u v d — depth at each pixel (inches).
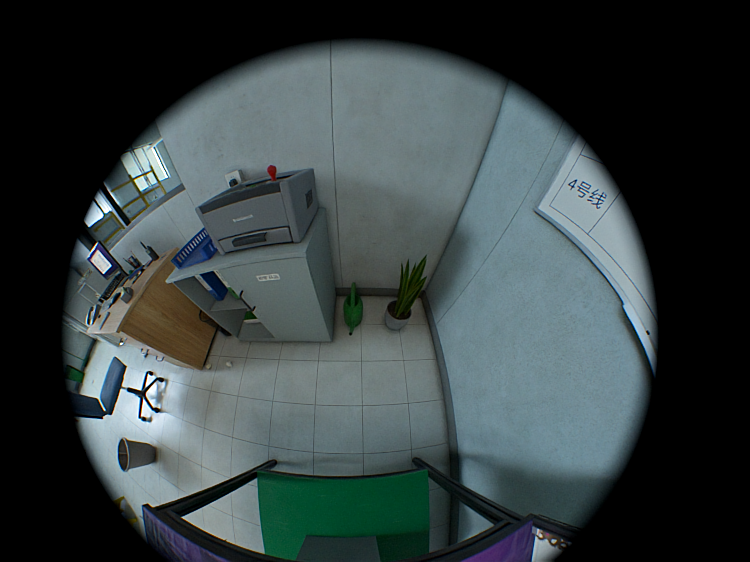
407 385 38.29
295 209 14.69
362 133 13.71
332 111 10.17
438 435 32.00
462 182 19.24
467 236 25.22
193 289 23.42
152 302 19.08
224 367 38.00
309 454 29.48
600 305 5.00
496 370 20.39
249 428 30.88
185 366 33.10
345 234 32.21
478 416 23.09
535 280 12.77
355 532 15.50
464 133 11.00
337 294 51.16
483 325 23.93
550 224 8.57
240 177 16.45
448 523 19.93
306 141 14.21
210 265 17.11
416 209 26.19
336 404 35.62
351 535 15.13
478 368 24.94
